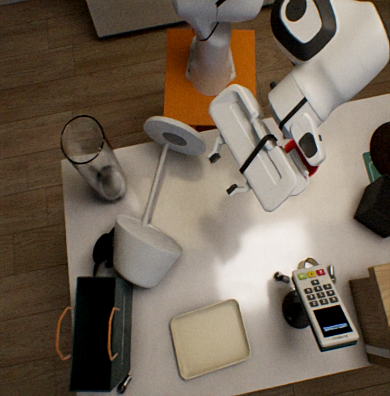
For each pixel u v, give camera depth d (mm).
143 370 921
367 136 1056
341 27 479
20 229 1960
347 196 1015
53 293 1875
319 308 749
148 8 1990
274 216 1007
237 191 614
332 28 479
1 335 1832
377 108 1076
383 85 2110
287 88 523
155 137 1000
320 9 478
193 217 1012
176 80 1249
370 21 460
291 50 514
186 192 1029
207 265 979
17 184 2021
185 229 1004
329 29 478
